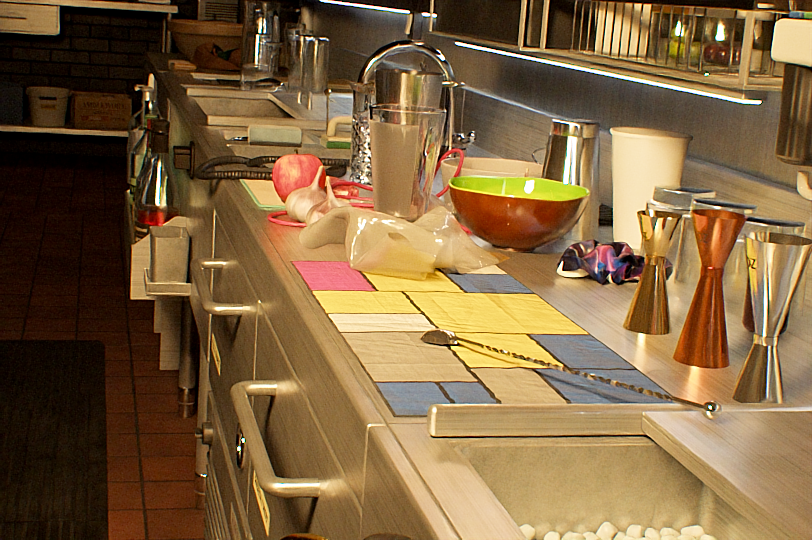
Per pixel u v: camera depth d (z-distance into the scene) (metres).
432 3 1.954
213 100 3.087
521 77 2.304
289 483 1.026
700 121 1.621
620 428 0.856
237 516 1.578
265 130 2.250
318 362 1.034
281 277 1.258
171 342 3.590
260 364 1.398
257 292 1.421
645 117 1.783
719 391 0.980
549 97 2.160
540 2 1.544
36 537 2.475
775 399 0.949
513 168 1.822
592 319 1.176
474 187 1.532
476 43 1.831
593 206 1.572
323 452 1.015
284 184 1.632
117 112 7.121
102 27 7.498
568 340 1.091
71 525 2.539
